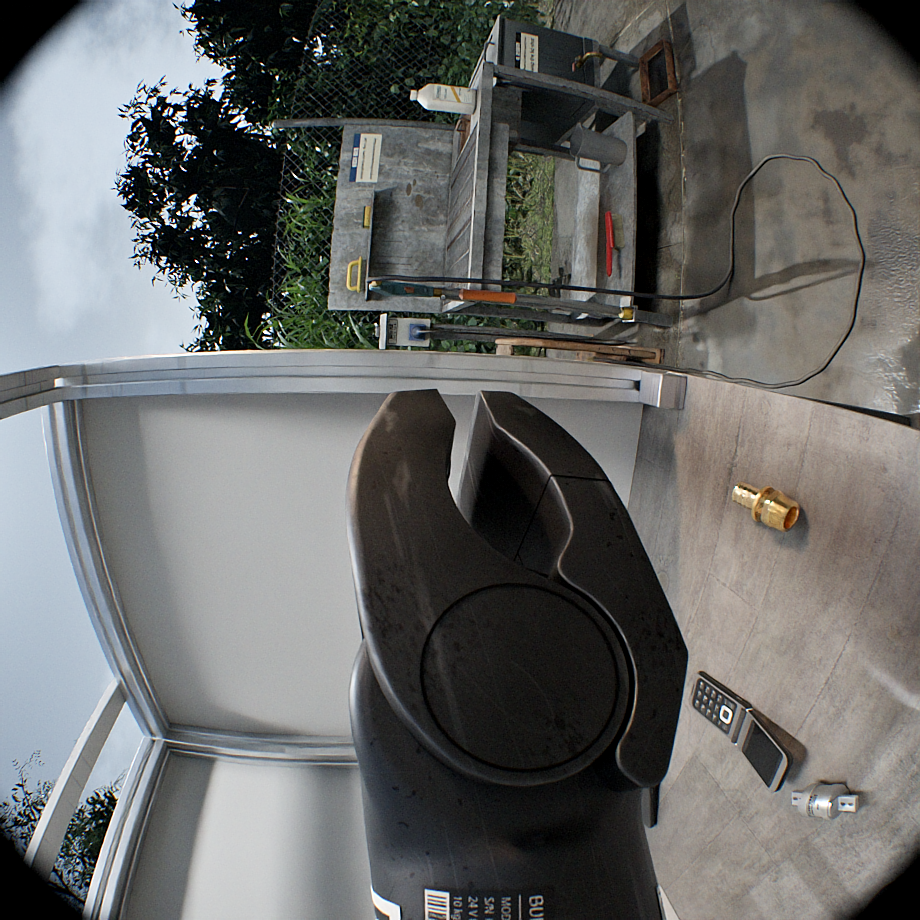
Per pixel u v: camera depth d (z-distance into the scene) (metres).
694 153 1.223
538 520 0.120
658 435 0.486
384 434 0.118
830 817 0.167
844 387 0.804
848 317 0.767
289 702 0.537
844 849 0.152
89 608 0.401
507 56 1.283
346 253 1.778
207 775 0.471
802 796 0.198
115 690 0.428
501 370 0.430
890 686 0.174
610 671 0.074
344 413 0.449
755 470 0.335
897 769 0.143
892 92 0.422
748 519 0.342
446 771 0.067
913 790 0.123
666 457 0.470
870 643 0.200
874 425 0.214
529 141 1.744
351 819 0.457
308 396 0.437
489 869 0.053
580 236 1.855
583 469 0.114
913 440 0.182
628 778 0.060
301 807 0.461
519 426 0.129
